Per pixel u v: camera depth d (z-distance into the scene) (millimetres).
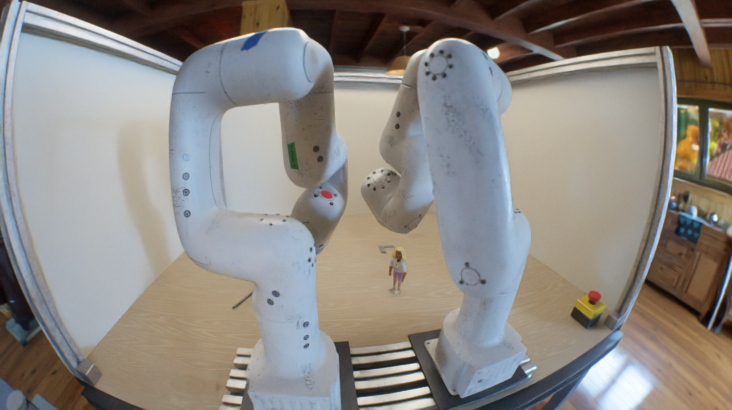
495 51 2908
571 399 690
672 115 211
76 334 254
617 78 369
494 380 282
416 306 585
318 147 321
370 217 1264
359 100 1163
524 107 797
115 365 282
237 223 247
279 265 230
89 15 1023
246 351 381
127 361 305
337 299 620
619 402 493
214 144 272
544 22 1670
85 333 281
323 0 1720
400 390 335
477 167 192
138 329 402
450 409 292
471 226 202
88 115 340
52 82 211
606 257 454
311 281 261
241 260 232
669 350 524
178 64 661
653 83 257
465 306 325
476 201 197
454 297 609
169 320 462
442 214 229
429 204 387
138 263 538
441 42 202
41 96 192
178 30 2049
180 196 237
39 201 216
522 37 1980
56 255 250
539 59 2789
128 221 511
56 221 260
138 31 1525
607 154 454
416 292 645
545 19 1642
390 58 3847
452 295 619
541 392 277
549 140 690
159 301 520
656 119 274
